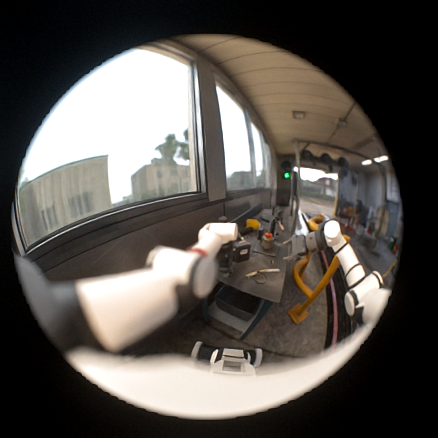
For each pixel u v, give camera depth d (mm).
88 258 300
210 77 467
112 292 76
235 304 919
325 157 2339
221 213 1113
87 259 295
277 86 572
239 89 977
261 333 703
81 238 268
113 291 78
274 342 550
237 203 1385
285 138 2947
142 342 505
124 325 59
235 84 837
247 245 609
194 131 709
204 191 885
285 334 588
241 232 1003
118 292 81
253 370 122
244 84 793
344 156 1730
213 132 773
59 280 142
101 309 51
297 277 916
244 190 1528
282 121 1843
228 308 786
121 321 60
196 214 833
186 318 894
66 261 198
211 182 888
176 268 178
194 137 733
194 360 498
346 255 152
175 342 684
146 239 552
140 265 536
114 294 76
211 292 1234
